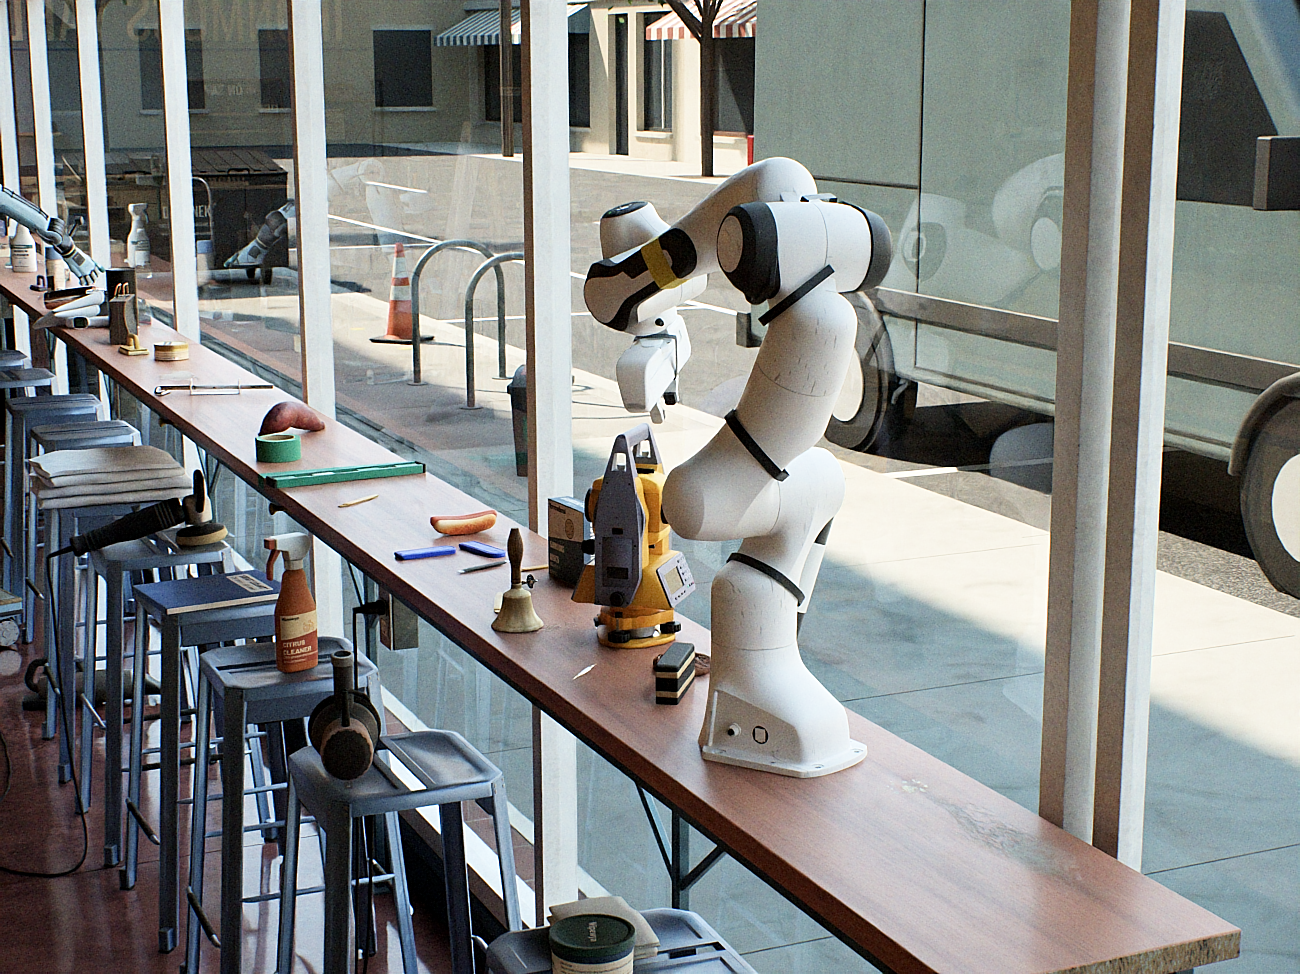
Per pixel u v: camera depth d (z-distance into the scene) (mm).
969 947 2054
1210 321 7882
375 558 3680
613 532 3054
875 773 2558
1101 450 2341
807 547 2606
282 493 4261
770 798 2472
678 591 3110
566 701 2855
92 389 12083
